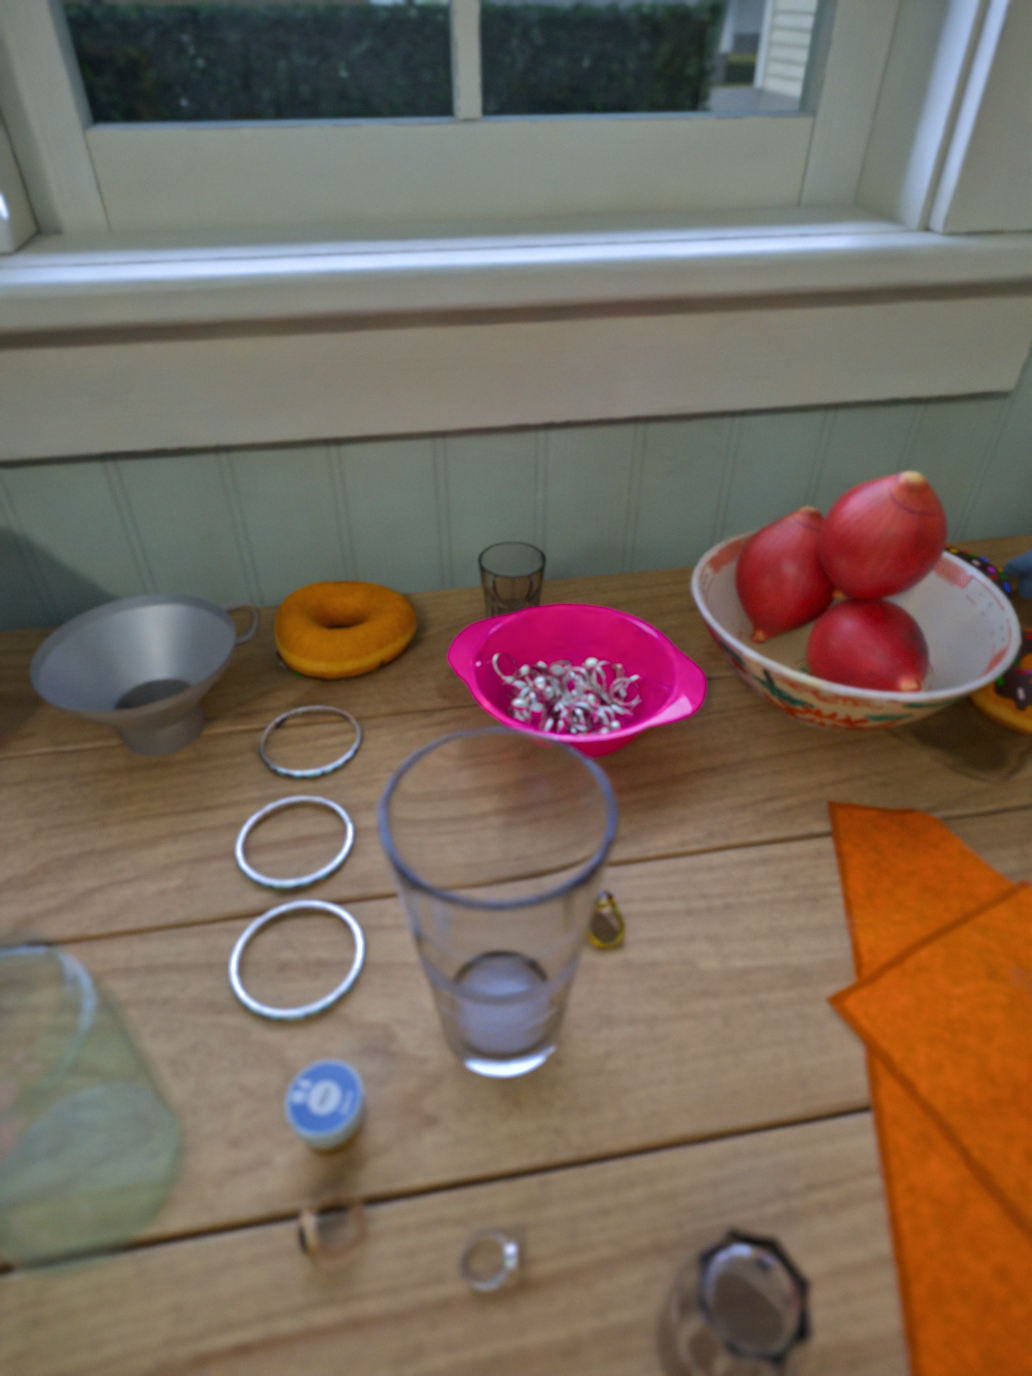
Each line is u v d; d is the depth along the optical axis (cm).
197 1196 34.6
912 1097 37.4
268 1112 37.2
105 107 830.7
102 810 50.9
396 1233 33.6
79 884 46.7
